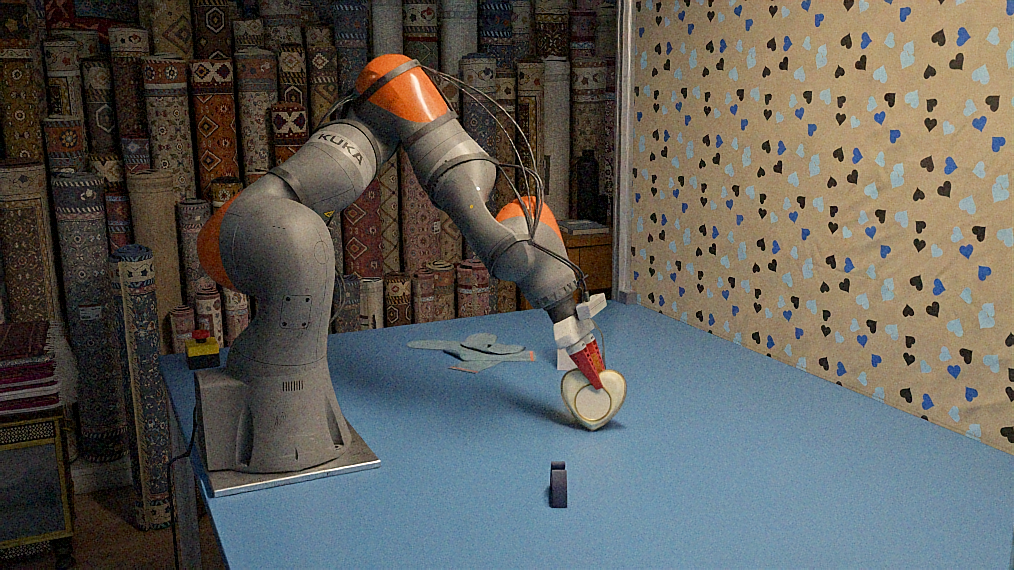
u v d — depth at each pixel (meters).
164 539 3.116
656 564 1.295
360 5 3.602
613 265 2.743
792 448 1.683
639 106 2.605
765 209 2.172
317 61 3.551
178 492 2.302
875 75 1.838
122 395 3.506
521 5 3.893
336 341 2.372
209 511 1.473
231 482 1.536
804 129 2.030
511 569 1.286
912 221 1.792
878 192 1.861
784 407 1.885
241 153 3.880
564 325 1.737
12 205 3.206
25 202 3.220
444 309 3.613
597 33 4.055
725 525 1.403
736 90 2.222
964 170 1.676
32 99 3.346
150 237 3.254
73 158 3.400
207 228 1.576
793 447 1.687
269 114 3.530
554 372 2.115
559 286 1.725
